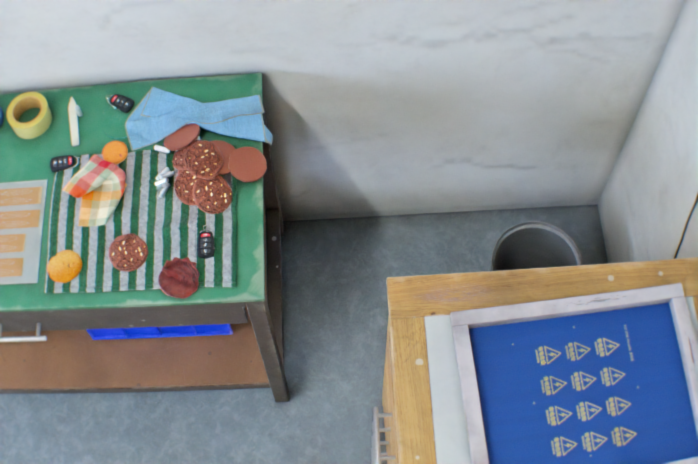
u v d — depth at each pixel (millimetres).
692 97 2068
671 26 2144
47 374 2524
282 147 2565
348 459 2615
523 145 2621
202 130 2165
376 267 2881
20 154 2146
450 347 1839
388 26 2120
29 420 2665
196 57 2181
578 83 2355
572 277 1901
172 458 2618
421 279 1904
